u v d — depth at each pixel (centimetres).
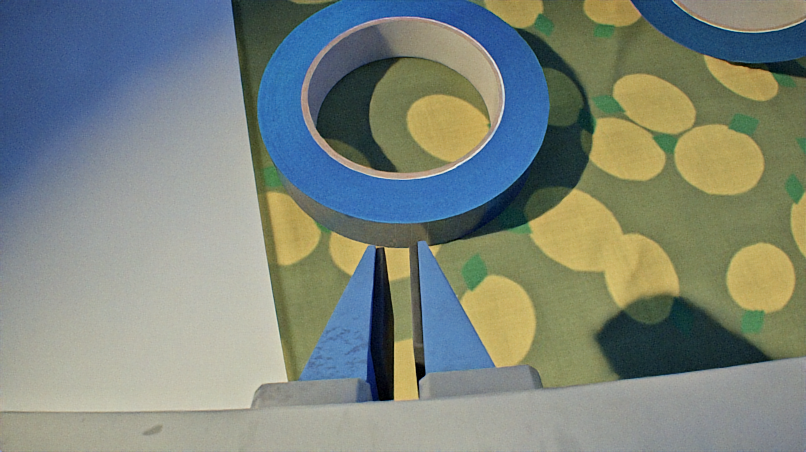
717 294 20.2
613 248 21.1
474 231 21.5
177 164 23.1
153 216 22.1
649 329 19.7
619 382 5.4
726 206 21.8
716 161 22.7
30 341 19.9
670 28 24.9
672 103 24.0
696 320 19.8
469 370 7.7
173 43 26.1
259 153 23.1
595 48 25.3
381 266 11.2
